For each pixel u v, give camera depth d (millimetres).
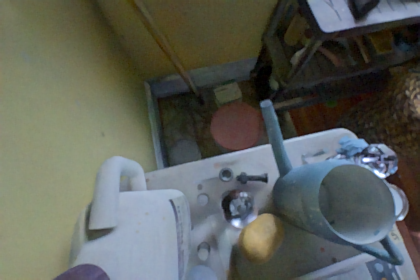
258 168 442
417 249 1048
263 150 453
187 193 428
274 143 341
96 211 182
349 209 355
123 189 431
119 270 170
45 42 361
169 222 228
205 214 416
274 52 899
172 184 434
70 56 435
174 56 795
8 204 230
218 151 1203
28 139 278
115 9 695
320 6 571
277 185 401
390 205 265
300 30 814
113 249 175
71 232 319
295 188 314
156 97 1297
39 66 332
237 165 444
